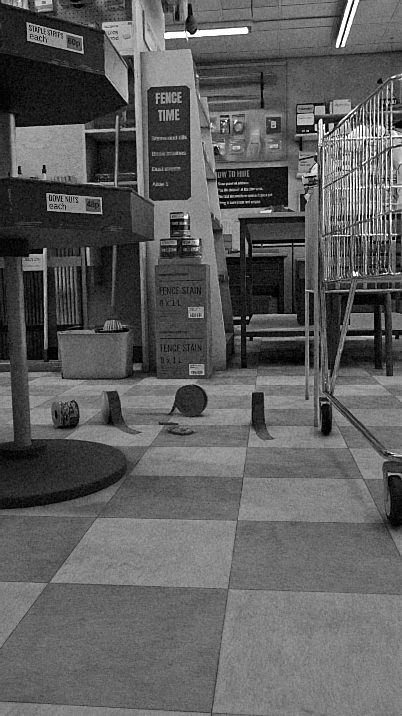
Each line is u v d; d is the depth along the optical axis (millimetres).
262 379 3271
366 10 6548
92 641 878
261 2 6316
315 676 790
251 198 8114
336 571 1077
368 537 1218
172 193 3567
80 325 4009
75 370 3395
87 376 3394
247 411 2452
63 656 844
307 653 840
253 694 758
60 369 3747
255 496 1466
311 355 4319
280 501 1429
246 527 1280
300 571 1080
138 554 1161
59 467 1572
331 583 1034
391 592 1000
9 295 1607
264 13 6569
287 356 4288
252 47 7503
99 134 3714
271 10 6500
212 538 1228
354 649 847
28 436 1657
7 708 741
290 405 2556
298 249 8127
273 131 7790
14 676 802
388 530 1250
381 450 1318
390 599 978
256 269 7632
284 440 1986
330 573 1070
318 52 7714
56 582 1057
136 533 1260
